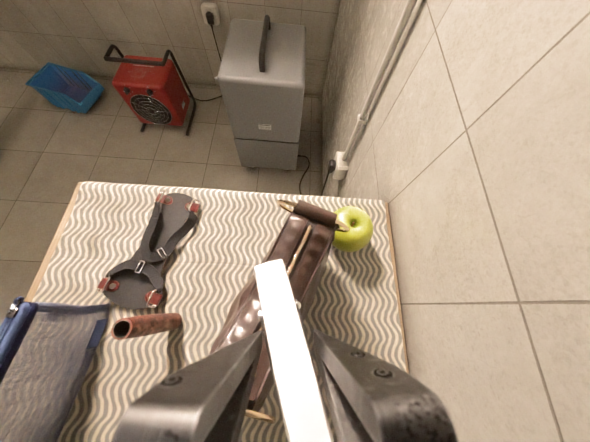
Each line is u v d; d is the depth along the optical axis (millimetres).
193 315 355
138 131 1439
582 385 153
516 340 198
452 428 55
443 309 289
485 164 240
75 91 1519
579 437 153
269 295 133
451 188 288
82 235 389
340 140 952
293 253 239
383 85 527
